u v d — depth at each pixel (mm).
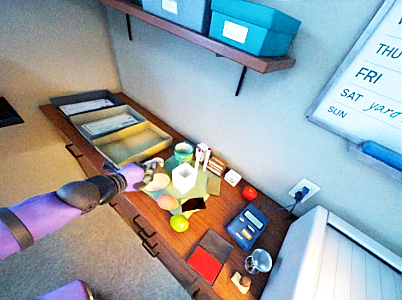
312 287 370
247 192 699
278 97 530
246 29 323
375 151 392
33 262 988
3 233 226
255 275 525
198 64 655
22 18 668
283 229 668
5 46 676
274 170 683
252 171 763
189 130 902
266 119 593
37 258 1005
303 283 369
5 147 856
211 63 618
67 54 833
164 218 589
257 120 617
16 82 755
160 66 794
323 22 386
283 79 496
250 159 734
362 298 398
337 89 422
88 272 1012
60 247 1068
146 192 644
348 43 378
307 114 487
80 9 778
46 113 831
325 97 446
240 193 750
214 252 543
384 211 504
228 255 544
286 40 385
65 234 1124
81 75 928
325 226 526
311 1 381
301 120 522
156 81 868
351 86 403
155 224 567
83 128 809
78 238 1125
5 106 693
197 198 665
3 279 911
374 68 365
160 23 421
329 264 439
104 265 1054
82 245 1102
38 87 821
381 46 344
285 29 342
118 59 985
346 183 532
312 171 583
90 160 692
